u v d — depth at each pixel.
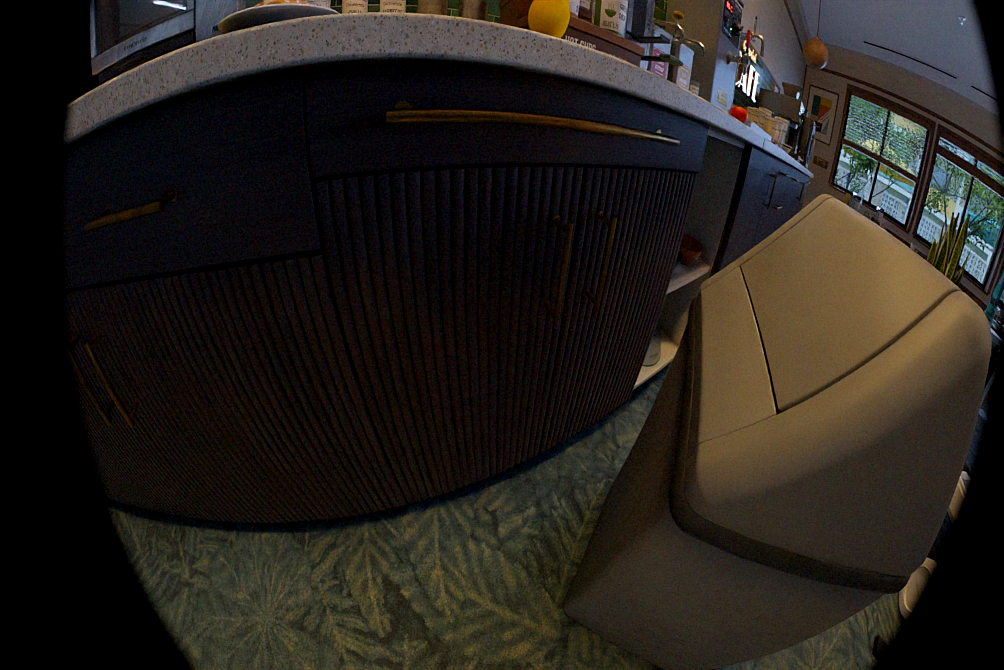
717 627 0.166
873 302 0.107
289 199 0.227
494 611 0.409
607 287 0.550
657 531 0.198
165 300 0.141
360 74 0.230
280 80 0.185
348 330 0.313
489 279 0.404
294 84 0.195
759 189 0.924
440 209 0.328
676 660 0.237
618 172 0.457
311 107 0.213
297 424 0.306
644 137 0.393
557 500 0.664
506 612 0.411
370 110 0.248
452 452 0.506
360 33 0.187
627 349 0.702
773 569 0.116
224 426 0.228
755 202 0.939
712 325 0.306
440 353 0.402
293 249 0.245
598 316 0.572
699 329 0.334
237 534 0.282
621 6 0.455
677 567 0.183
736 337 0.250
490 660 0.316
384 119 0.259
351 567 0.394
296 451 0.318
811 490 0.096
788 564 0.102
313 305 0.277
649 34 0.611
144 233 0.108
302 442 0.323
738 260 0.364
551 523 0.607
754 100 1.697
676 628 0.211
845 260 0.161
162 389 0.143
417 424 0.432
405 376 0.385
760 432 0.145
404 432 0.423
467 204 0.344
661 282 0.670
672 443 0.269
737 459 0.146
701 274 0.895
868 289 0.118
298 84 0.198
